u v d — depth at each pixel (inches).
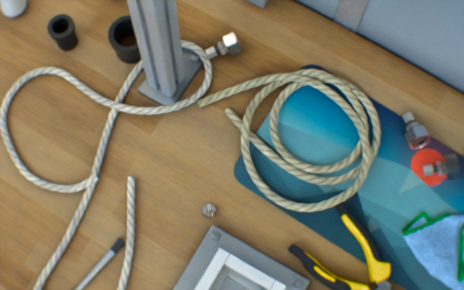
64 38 32.79
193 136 33.13
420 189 32.53
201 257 30.57
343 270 31.06
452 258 30.92
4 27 34.95
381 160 32.98
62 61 34.32
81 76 34.05
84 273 30.50
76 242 31.01
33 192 31.77
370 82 34.57
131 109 32.70
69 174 32.18
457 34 30.71
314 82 33.49
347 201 32.18
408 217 32.00
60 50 34.55
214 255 30.63
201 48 33.99
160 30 26.41
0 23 35.04
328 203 31.01
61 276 30.39
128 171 32.36
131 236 30.86
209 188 32.23
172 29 27.79
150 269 30.73
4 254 30.60
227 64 34.59
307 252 31.31
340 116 33.73
